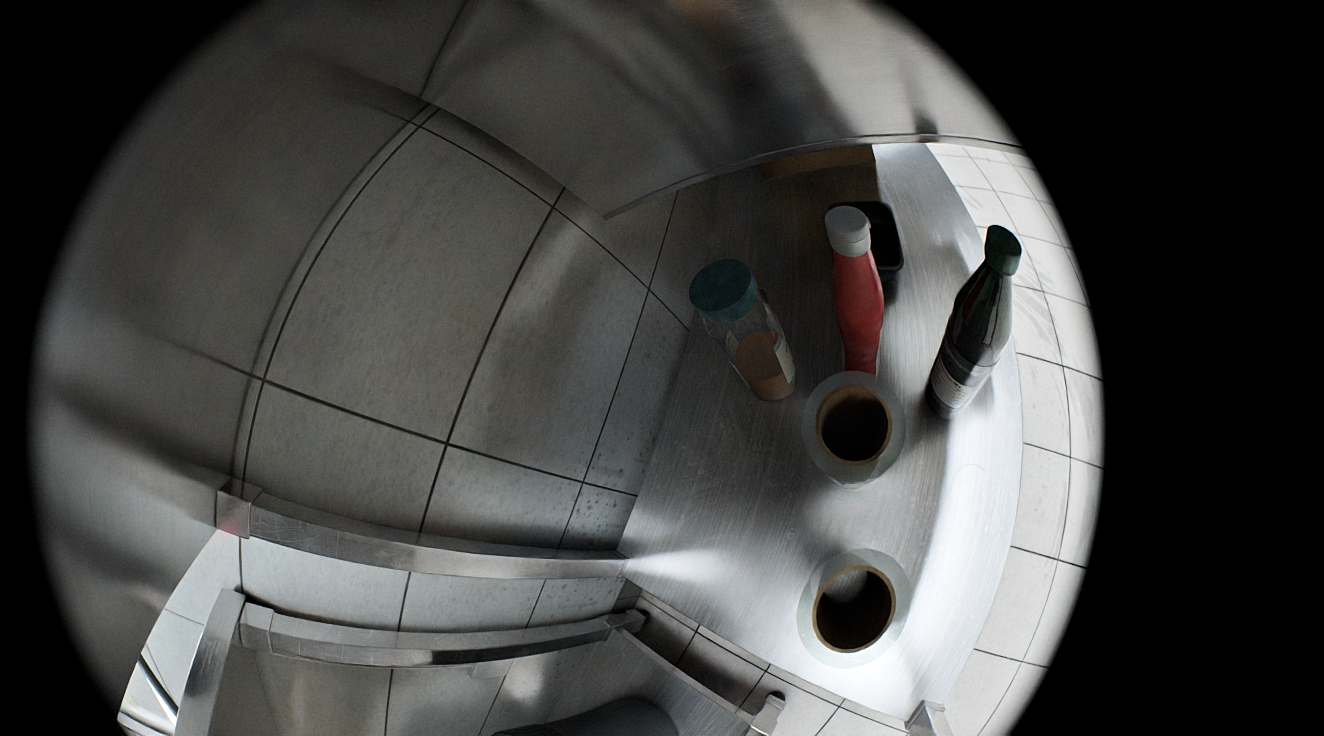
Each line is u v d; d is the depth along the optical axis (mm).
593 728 327
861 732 168
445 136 268
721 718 317
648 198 306
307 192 142
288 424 249
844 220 132
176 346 71
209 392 126
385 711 341
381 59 75
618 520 596
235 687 107
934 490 181
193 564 160
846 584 248
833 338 348
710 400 514
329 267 243
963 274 134
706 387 528
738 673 443
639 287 523
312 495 275
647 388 578
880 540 230
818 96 75
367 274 273
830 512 301
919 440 214
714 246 592
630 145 230
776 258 455
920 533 184
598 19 82
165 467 77
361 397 299
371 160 216
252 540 225
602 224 449
